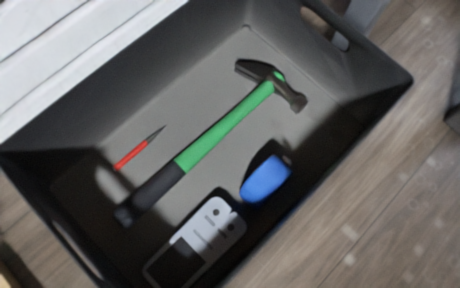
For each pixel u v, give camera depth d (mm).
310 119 632
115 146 604
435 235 579
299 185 594
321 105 642
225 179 593
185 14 527
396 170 612
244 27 686
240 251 557
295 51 637
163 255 523
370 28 526
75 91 468
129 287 527
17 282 528
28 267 541
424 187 604
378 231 578
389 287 551
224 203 551
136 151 593
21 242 552
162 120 621
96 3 550
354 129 630
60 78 578
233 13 627
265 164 531
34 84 550
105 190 580
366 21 496
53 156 532
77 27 547
